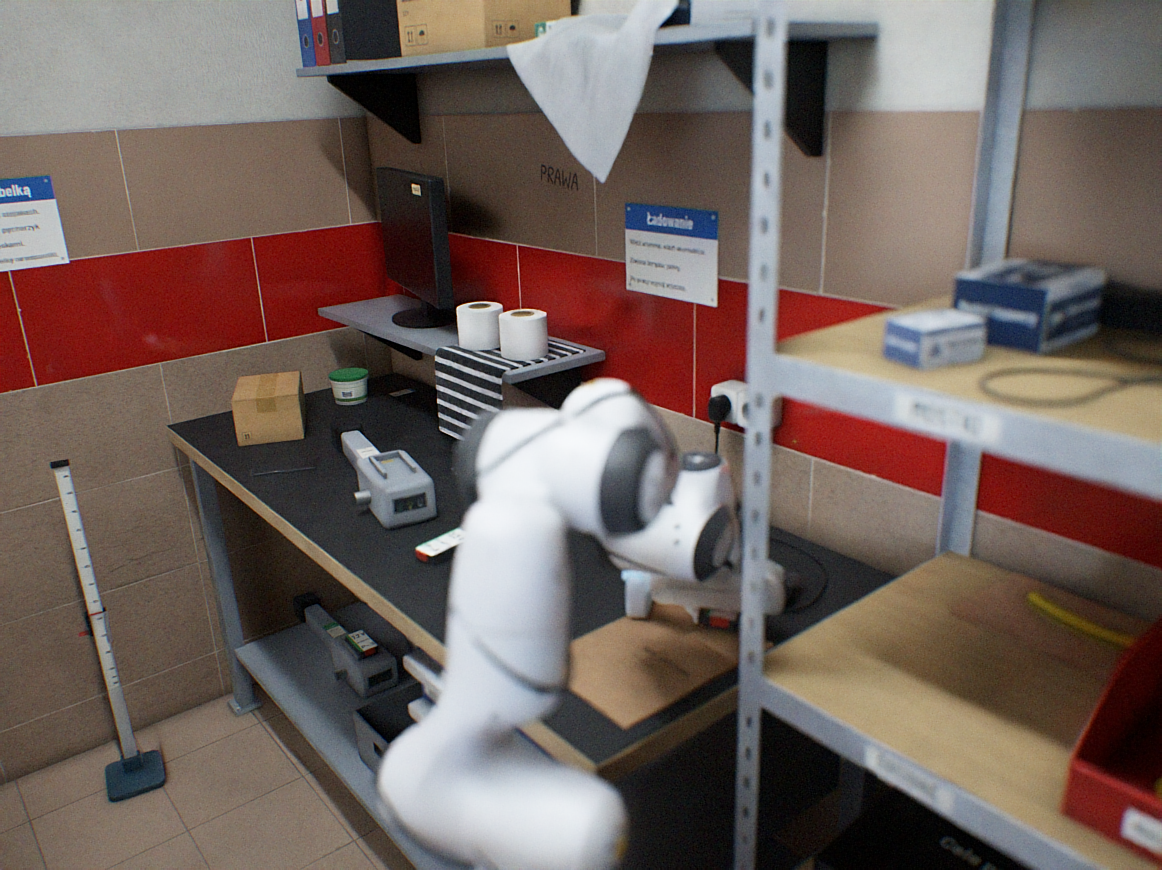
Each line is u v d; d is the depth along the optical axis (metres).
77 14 2.206
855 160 1.491
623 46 1.421
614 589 1.598
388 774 0.903
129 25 2.279
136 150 2.353
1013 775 1.021
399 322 2.412
